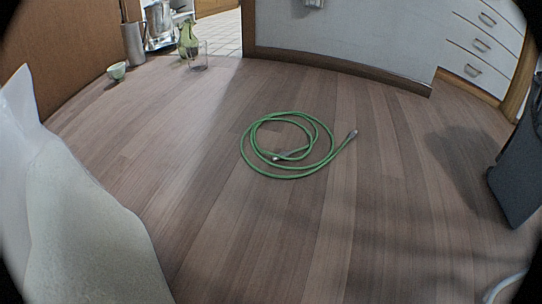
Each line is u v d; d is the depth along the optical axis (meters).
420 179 0.396
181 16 1.760
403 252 0.278
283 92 0.653
